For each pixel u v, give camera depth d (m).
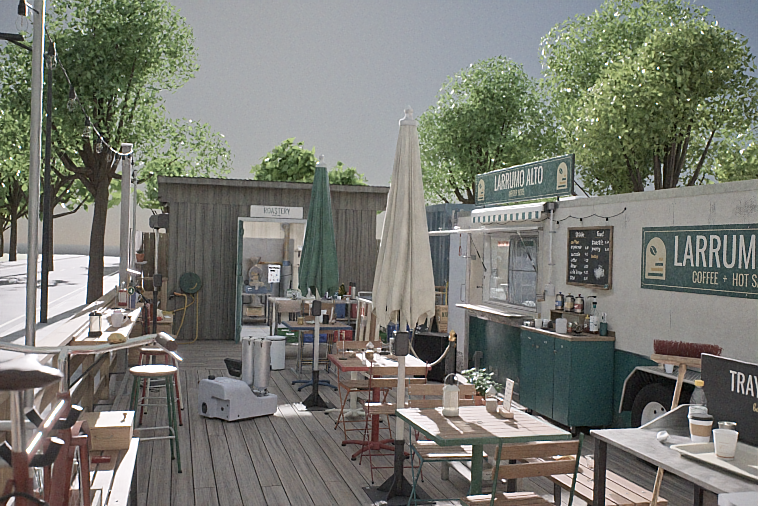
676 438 2.907
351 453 6.059
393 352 5.032
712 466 2.530
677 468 2.494
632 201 6.644
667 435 2.815
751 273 5.237
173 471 5.448
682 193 5.979
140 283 16.678
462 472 5.145
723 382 3.004
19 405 1.412
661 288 6.202
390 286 4.924
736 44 15.622
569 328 7.080
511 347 8.943
